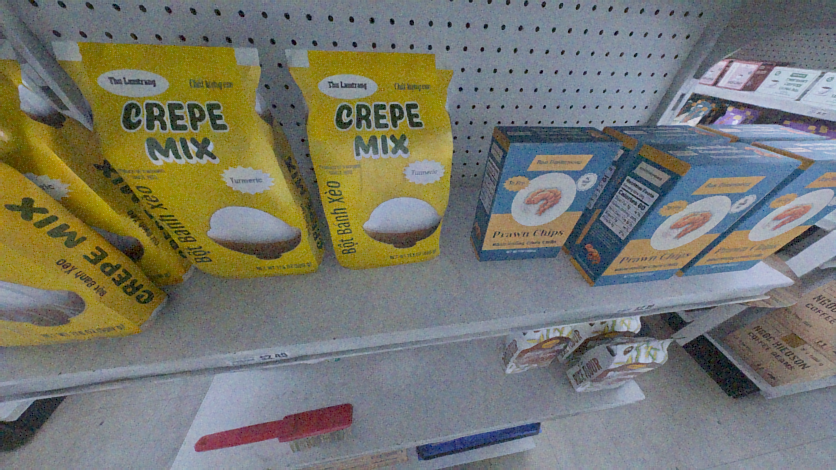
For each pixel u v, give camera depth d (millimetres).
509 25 322
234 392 479
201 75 167
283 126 362
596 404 486
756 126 273
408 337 253
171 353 210
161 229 238
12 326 190
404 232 263
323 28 296
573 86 386
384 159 202
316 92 179
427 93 193
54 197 179
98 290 187
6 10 246
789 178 210
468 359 544
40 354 205
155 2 262
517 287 278
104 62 159
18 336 197
